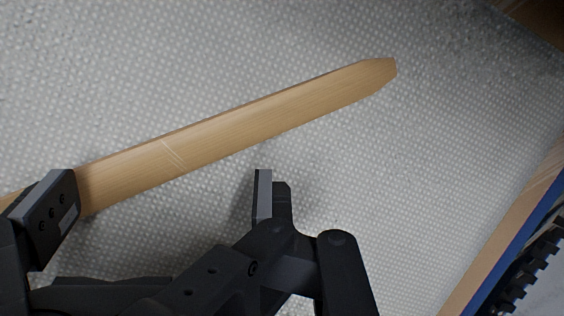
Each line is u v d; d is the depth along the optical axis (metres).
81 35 0.191
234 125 0.213
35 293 0.116
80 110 0.203
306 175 0.244
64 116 0.202
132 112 0.209
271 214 0.150
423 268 0.290
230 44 0.207
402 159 0.254
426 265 0.290
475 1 0.228
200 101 0.214
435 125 0.251
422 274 0.292
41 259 0.156
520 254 0.312
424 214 0.273
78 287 0.118
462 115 0.252
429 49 0.232
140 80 0.204
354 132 0.240
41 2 0.183
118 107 0.206
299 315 0.281
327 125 0.235
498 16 0.234
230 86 0.215
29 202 0.155
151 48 0.200
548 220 0.303
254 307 0.127
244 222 0.246
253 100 0.216
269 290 0.144
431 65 0.236
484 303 0.323
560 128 0.273
